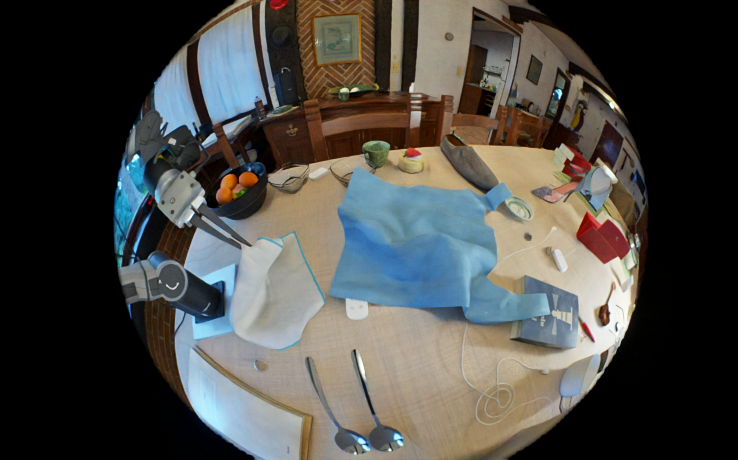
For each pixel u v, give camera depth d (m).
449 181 0.464
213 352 0.164
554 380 0.121
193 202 0.139
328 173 0.483
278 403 0.136
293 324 0.214
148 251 0.367
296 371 0.180
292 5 0.493
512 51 1.234
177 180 0.120
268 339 0.192
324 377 0.179
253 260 0.184
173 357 0.281
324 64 1.142
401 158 0.471
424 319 0.238
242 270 0.173
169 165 0.110
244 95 1.082
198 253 0.292
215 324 0.191
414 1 0.697
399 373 0.187
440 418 0.135
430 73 1.458
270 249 0.213
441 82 1.563
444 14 0.855
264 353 0.189
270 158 1.716
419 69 1.405
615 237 0.177
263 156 1.265
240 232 0.340
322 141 0.554
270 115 0.963
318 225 0.356
